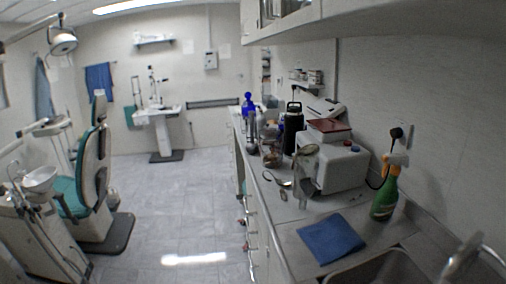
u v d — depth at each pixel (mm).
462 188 351
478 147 310
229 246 1434
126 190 2049
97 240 1238
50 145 1754
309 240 497
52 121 1334
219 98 2975
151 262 1222
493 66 249
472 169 325
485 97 283
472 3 130
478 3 123
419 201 498
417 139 511
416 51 471
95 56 2340
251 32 1266
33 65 1426
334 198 663
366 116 751
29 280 686
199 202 1938
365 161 657
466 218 326
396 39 537
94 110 1029
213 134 3136
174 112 2478
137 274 1099
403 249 422
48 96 1586
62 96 2041
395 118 586
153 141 2962
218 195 2051
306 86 1049
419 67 472
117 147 2853
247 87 3009
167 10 2398
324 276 399
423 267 343
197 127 3046
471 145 330
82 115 2547
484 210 277
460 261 180
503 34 175
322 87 1048
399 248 422
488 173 279
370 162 745
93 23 2170
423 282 321
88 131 1044
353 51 773
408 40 491
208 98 2940
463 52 321
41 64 1495
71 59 2204
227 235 1543
